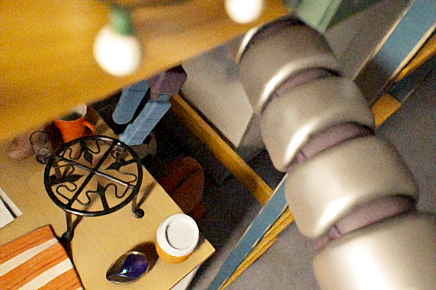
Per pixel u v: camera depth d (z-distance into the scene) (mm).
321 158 309
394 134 2352
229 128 1587
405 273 261
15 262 801
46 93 156
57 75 153
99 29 151
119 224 896
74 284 799
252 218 1816
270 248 1747
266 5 228
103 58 146
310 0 224
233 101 1482
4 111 148
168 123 1967
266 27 392
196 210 1574
